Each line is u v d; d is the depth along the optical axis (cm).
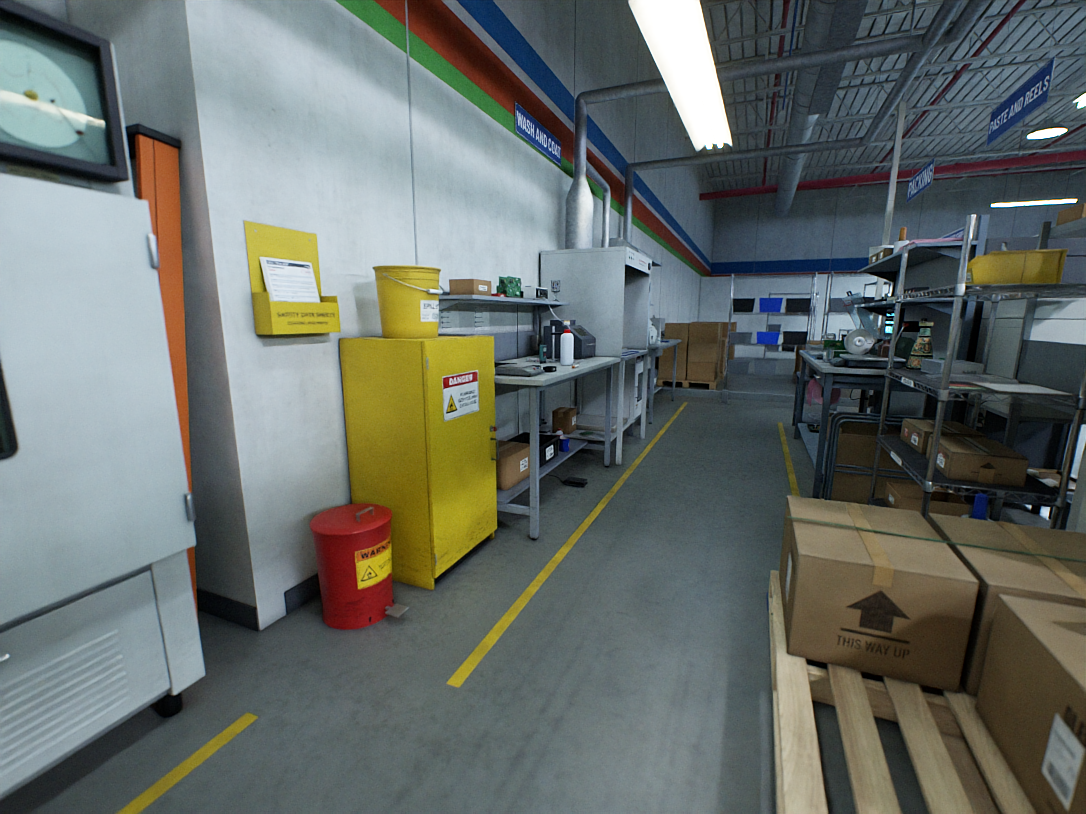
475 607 208.7
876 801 111.3
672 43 275.0
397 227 246.7
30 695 114.5
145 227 124.3
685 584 227.3
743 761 136.3
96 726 127.5
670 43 274.2
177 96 158.4
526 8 352.8
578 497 336.5
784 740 127.8
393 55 234.3
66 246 110.2
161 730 145.2
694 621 199.6
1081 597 129.1
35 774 118.8
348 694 160.0
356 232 222.0
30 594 109.1
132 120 168.8
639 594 219.0
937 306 294.4
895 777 131.2
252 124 173.2
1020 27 729.4
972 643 142.1
